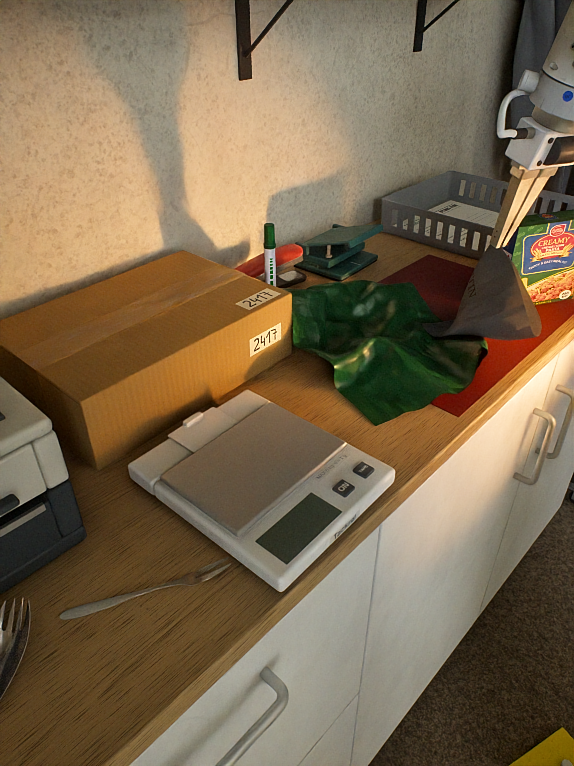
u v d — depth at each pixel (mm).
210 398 688
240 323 677
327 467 567
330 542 508
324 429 652
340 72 981
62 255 745
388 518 585
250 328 694
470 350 712
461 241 1071
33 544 481
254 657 482
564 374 906
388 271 989
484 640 1232
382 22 1008
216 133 845
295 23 871
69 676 426
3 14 594
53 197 707
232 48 808
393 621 747
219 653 439
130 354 615
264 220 987
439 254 1046
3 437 427
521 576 1360
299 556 482
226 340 670
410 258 1033
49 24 629
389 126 1138
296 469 556
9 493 444
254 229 978
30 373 607
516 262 826
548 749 1048
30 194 685
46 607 472
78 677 425
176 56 752
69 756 383
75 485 584
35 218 701
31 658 437
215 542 513
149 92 744
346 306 847
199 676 426
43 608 472
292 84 914
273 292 729
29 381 620
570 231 826
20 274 714
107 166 742
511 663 1191
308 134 983
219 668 439
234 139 873
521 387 747
